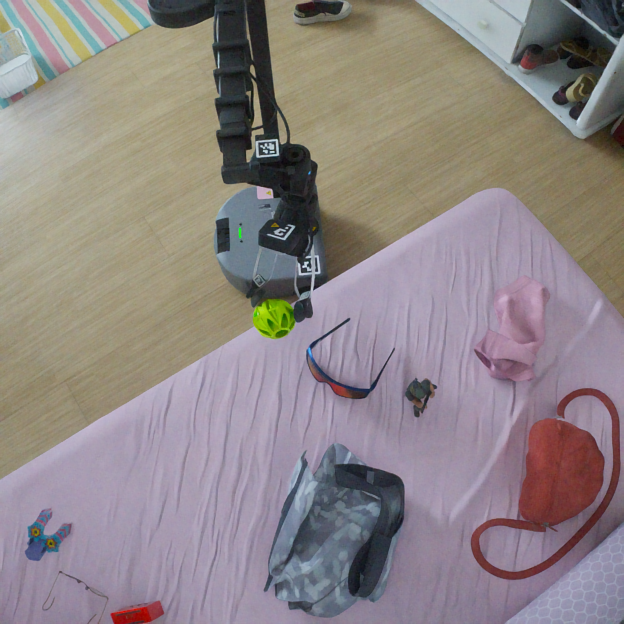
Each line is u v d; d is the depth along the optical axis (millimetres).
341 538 998
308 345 1189
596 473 984
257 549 1041
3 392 1729
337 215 1937
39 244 1927
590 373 1150
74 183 2018
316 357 1180
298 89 2151
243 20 903
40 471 1097
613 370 1151
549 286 1224
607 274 1840
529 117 2092
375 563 961
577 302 1209
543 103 2044
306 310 1008
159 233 1927
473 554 1022
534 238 1270
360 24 2294
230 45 871
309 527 1030
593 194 1959
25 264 1899
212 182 1997
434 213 1934
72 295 1851
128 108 2144
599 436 1100
